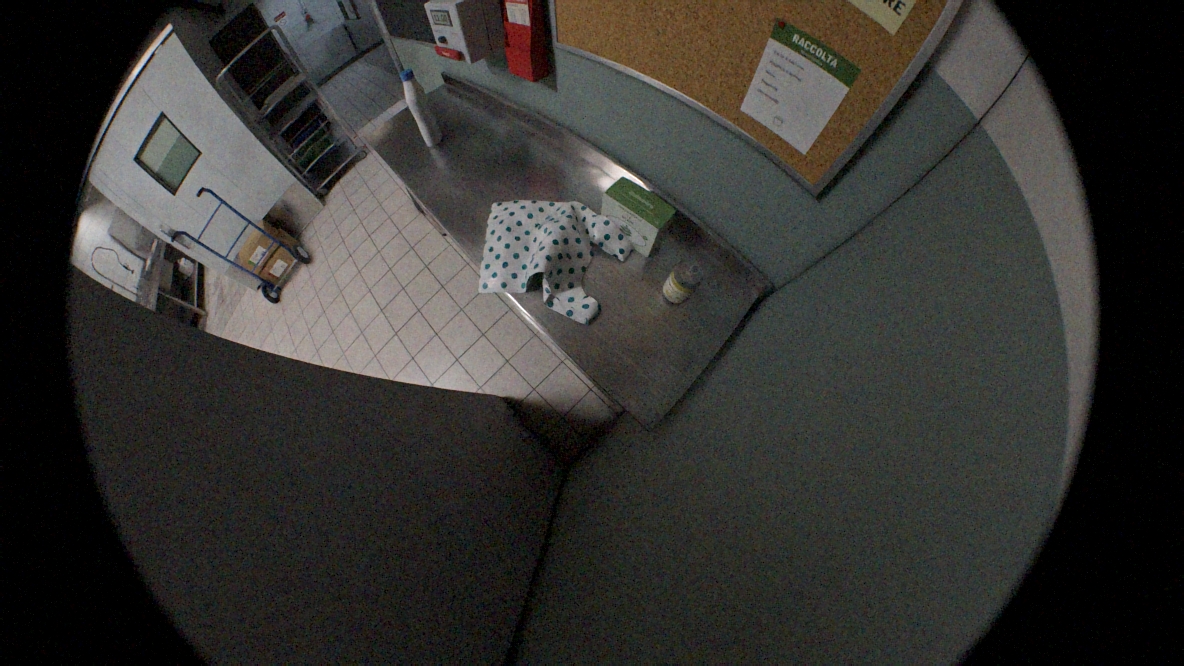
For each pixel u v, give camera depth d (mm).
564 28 456
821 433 189
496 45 594
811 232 457
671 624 134
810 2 152
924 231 176
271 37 818
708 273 698
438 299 1599
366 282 1640
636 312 669
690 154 561
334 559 144
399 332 1541
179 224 666
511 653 192
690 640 108
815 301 390
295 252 1526
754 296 680
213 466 89
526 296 682
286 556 101
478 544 349
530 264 634
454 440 608
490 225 731
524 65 588
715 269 701
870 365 181
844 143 276
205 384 123
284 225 1605
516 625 232
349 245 1733
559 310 670
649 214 597
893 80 147
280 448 183
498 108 894
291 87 1040
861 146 266
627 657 121
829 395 214
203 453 85
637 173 742
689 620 127
